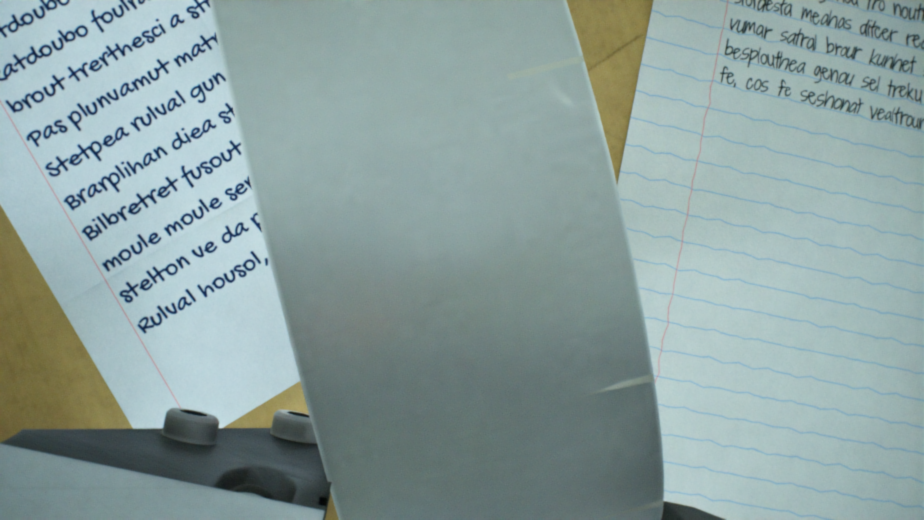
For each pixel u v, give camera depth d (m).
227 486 0.166
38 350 0.390
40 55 0.391
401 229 0.167
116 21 0.395
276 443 0.194
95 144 0.393
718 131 0.427
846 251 0.435
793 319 0.431
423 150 0.168
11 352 0.389
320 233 0.167
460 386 0.172
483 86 0.169
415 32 0.171
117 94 0.395
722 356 0.427
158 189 0.396
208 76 0.399
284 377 0.402
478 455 0.176
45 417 0.390
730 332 0.427
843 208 0.435
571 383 0.174
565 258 0.169
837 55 0.435
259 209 0.167
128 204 0.395
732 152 0.428
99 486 0.145
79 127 0.393
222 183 0.400
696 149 0.426
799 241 0.432
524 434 0.176
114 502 0.143
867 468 0.435
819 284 0.433
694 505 0.424
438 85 0.169
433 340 0.169
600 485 0.184
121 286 0.394
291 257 0.167
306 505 0.158
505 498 0.181
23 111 0.390
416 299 0.168
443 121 0.168
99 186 0.393
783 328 0.430
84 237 0.393
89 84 0.393
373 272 0.168
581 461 0.180
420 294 0.168
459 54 0.170
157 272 0.396
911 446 0.438
